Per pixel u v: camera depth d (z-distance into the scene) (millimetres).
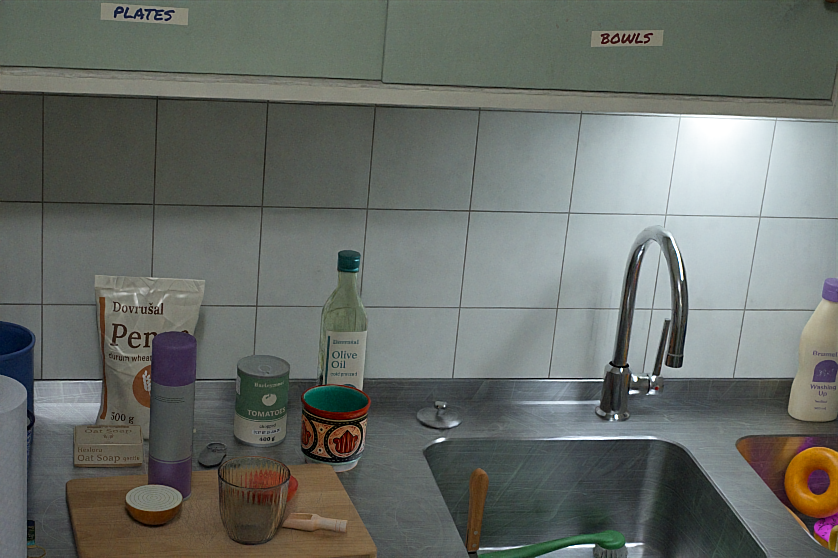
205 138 2203
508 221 2335
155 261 2251
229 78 1839
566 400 2454
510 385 2426
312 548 1932
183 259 2259
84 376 2291
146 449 2184
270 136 2220
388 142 2257
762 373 2511
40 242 2209
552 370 2436
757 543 2090
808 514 2374
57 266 2226
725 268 2433
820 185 2415
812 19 1955
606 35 1910
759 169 2385
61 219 2204
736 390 2507
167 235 2241
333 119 2229
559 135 2304
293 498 2046
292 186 2252
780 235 2431
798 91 1985
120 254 2238
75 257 2227
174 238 2245
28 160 2166
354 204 2280
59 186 2187
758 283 2453
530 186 2323
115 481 2048
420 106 2247
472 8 1866
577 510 2373
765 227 2422
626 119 2315
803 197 2416
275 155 2231
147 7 1806
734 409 2481
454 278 2351
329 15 1850
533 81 1913
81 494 2009
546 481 2349
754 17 1939
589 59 1917
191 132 2196
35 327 2251
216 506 2009
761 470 2415
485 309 2378
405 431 2306
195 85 1826
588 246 2375
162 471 1990
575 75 1920
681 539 2325
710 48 1942
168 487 1982
